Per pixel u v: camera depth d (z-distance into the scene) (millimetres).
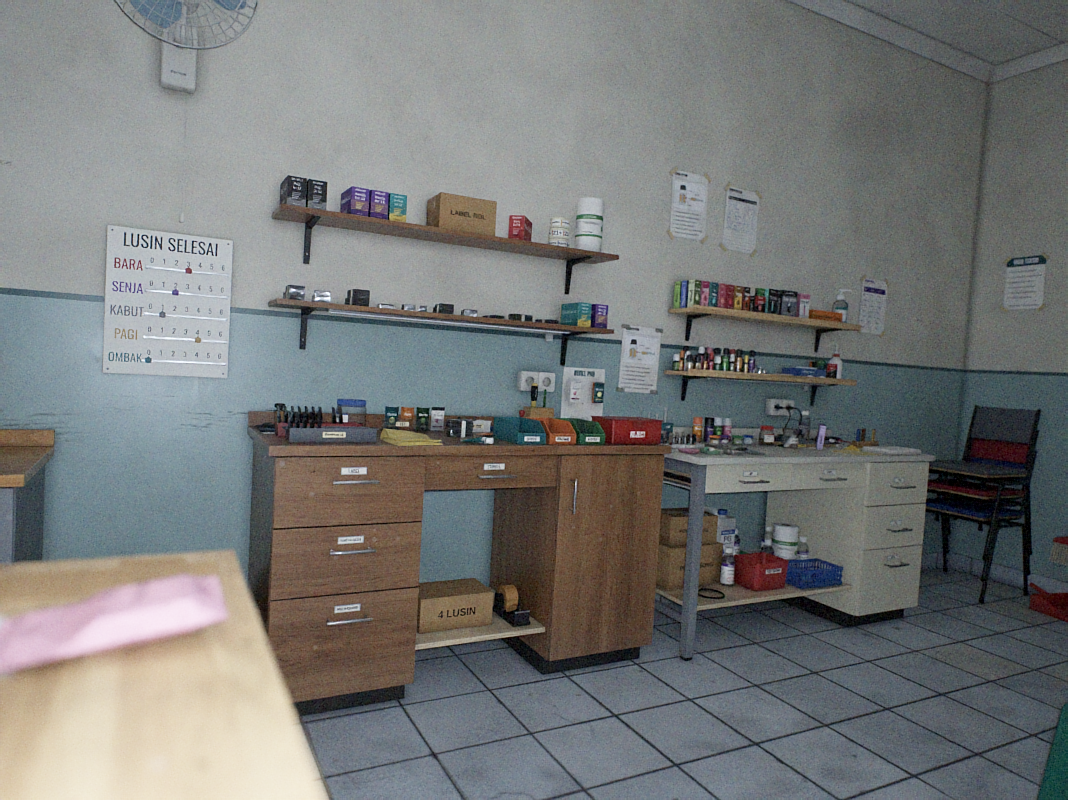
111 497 2269
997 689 2612
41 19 2104
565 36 2915
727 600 2826
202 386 2371
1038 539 3938
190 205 2319
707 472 2687
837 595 3211
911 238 4019
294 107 2447
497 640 2792
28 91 2100
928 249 4095
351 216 2365
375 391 2644
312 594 2053
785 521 3489
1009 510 3835
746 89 3383
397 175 2629
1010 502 3825
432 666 2519
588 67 2975
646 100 3121
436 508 2788
